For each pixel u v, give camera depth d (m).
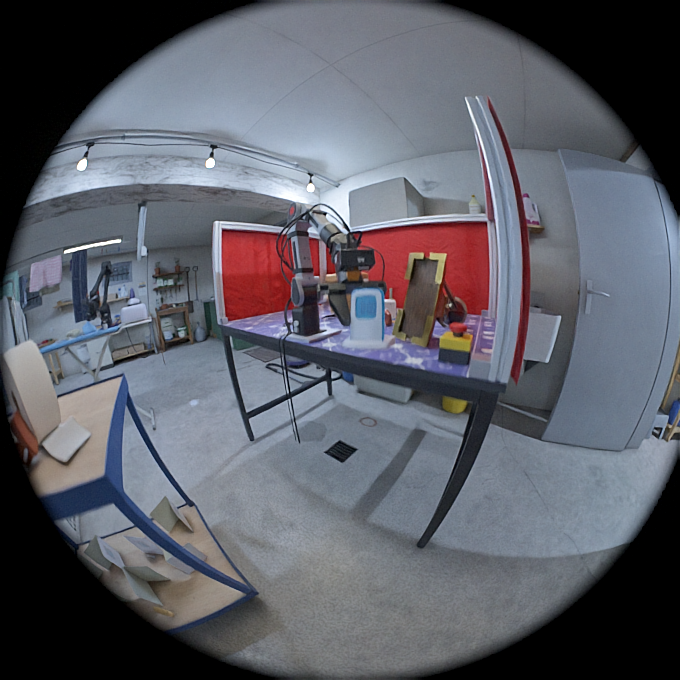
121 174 0.548
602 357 0.607
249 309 1.214
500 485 0.737
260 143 1.110
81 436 0.120
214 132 0.794
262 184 1.601
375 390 1.810
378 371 0.474
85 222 0.817
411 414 1.541
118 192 0.642
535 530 0.392
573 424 0.759
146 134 0.451
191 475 0.832
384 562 0.484
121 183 0.585
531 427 1.095
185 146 0.805
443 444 1.164
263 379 2.227
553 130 0.430
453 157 1.243
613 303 0.511
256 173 1.510
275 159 1.332
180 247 3.536
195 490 0.738
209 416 1.459
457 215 0.943
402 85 0.564
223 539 0.511
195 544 0.354
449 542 0.519
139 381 1.901
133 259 2.659
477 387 0.334
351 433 1.364
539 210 0.968
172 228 2.378
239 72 0.339
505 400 1.491
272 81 0.484
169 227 2.290
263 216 2.995
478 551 0.428
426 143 1.179
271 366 2.611
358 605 0.296
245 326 0.912
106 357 2.094
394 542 0.576
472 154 1.130
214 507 0.673
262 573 0.398
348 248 0.382
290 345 0.637
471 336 0.414
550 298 1.108
